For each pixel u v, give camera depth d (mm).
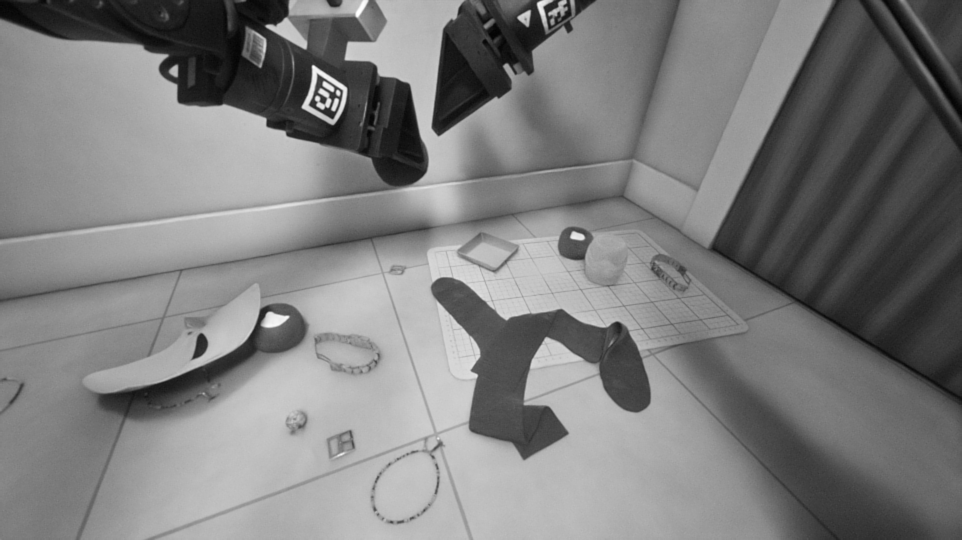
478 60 293
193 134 505
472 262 634
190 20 189
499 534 315
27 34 398
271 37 252
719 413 419
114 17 163
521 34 307
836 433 405
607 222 782
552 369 460
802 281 574
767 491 353
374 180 642
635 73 725
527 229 743
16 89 417
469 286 582
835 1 473
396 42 536
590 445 383
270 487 338
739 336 521
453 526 319
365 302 547
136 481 337
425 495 338
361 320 516
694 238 727
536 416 393
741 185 627
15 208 476
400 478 349
